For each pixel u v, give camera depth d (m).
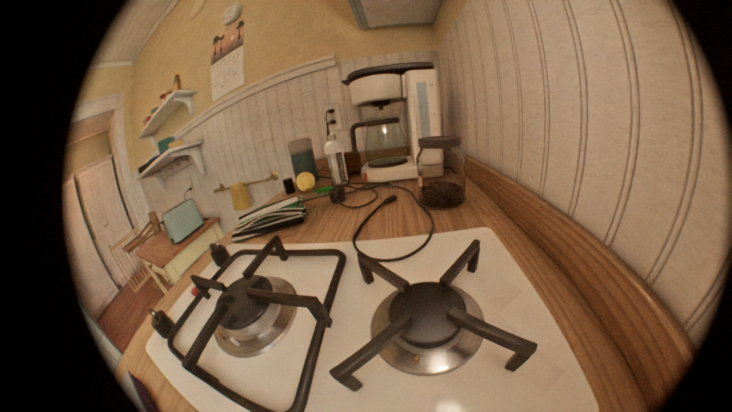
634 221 0.078
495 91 0.302
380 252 0.250
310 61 0.615
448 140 0.308
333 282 0.181
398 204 0.402
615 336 0.062
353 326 0.147
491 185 0.364
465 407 0.069
